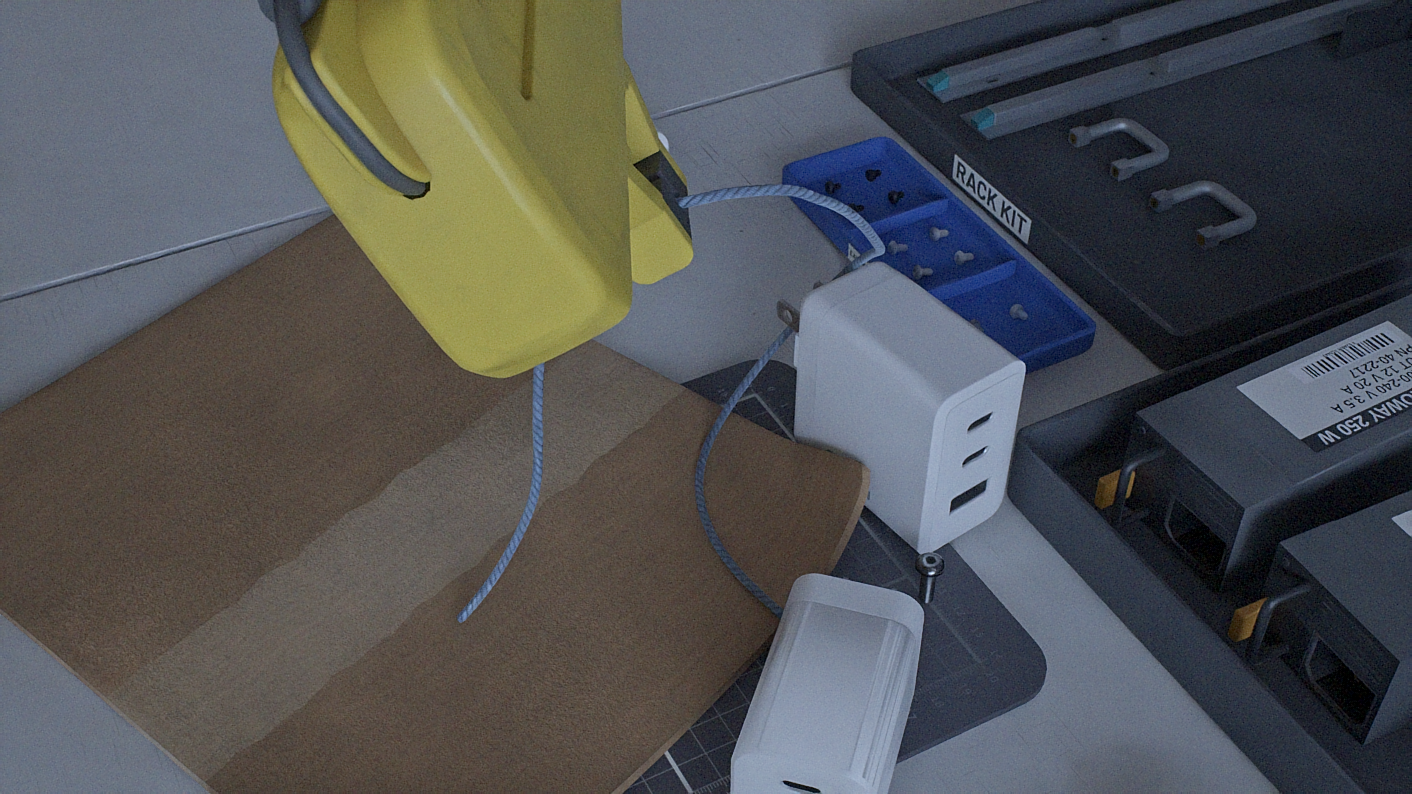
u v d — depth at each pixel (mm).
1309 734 448
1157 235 666
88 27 797
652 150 414
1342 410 527
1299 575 480
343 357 605
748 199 689
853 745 416
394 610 510
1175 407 529
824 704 425
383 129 278
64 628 505
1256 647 485
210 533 534
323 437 571
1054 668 502
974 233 662
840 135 726
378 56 282
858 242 646
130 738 482
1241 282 642
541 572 522
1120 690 496
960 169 686
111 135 725
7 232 670
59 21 801
